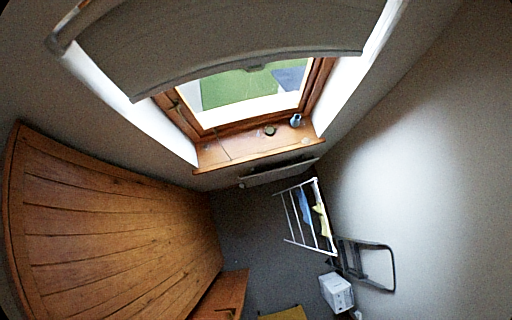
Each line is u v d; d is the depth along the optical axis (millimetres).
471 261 200
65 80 171
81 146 393
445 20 169
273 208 1964
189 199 1366
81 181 365
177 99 651
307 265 1764
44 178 205
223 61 380
